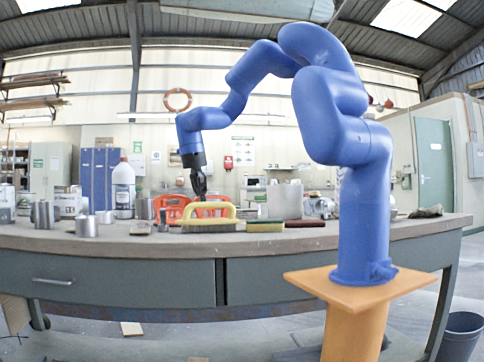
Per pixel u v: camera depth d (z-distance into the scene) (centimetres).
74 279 57.6
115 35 603.1
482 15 467.6
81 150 554.7
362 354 43.4
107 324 156.2
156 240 63.0
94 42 615.9
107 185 561.1
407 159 519.8
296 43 59.3
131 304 60.1
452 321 103.1
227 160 651.0
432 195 388.0
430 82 748.7
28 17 450.4
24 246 54.8
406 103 791.6
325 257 69.4
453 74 649.3
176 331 158.1
